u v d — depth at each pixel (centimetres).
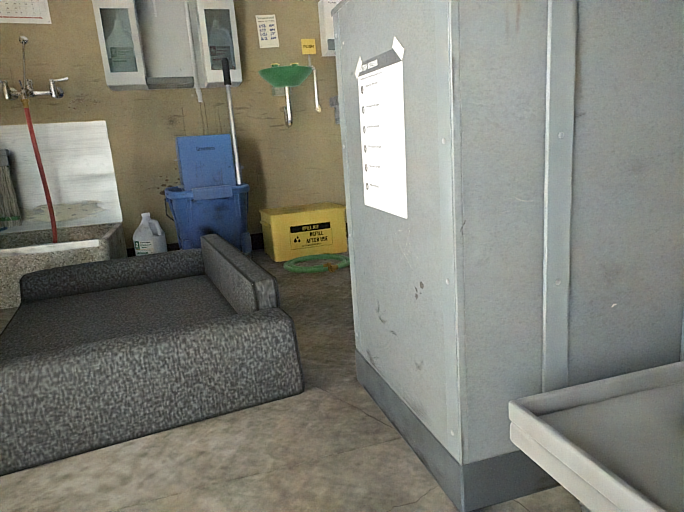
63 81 265.2
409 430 98.9
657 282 85.1
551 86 71.7
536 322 79.5
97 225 279.3
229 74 240.7
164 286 191.5
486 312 76.4
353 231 117.9
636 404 74.7
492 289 76.0
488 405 79.7
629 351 86.1
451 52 67.3
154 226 279.9
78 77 266.8
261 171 302.6
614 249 81.2
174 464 100.6
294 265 252.2
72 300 181.8
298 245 273.7
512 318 78.0
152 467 100.2
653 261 84.0
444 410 83.4
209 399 115.1
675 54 77.6
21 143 264.8
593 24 72.6
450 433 82.0
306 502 87.0
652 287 85.0
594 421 71.1
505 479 82.9
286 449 102.6
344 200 320.9
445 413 83.2
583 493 59.8
